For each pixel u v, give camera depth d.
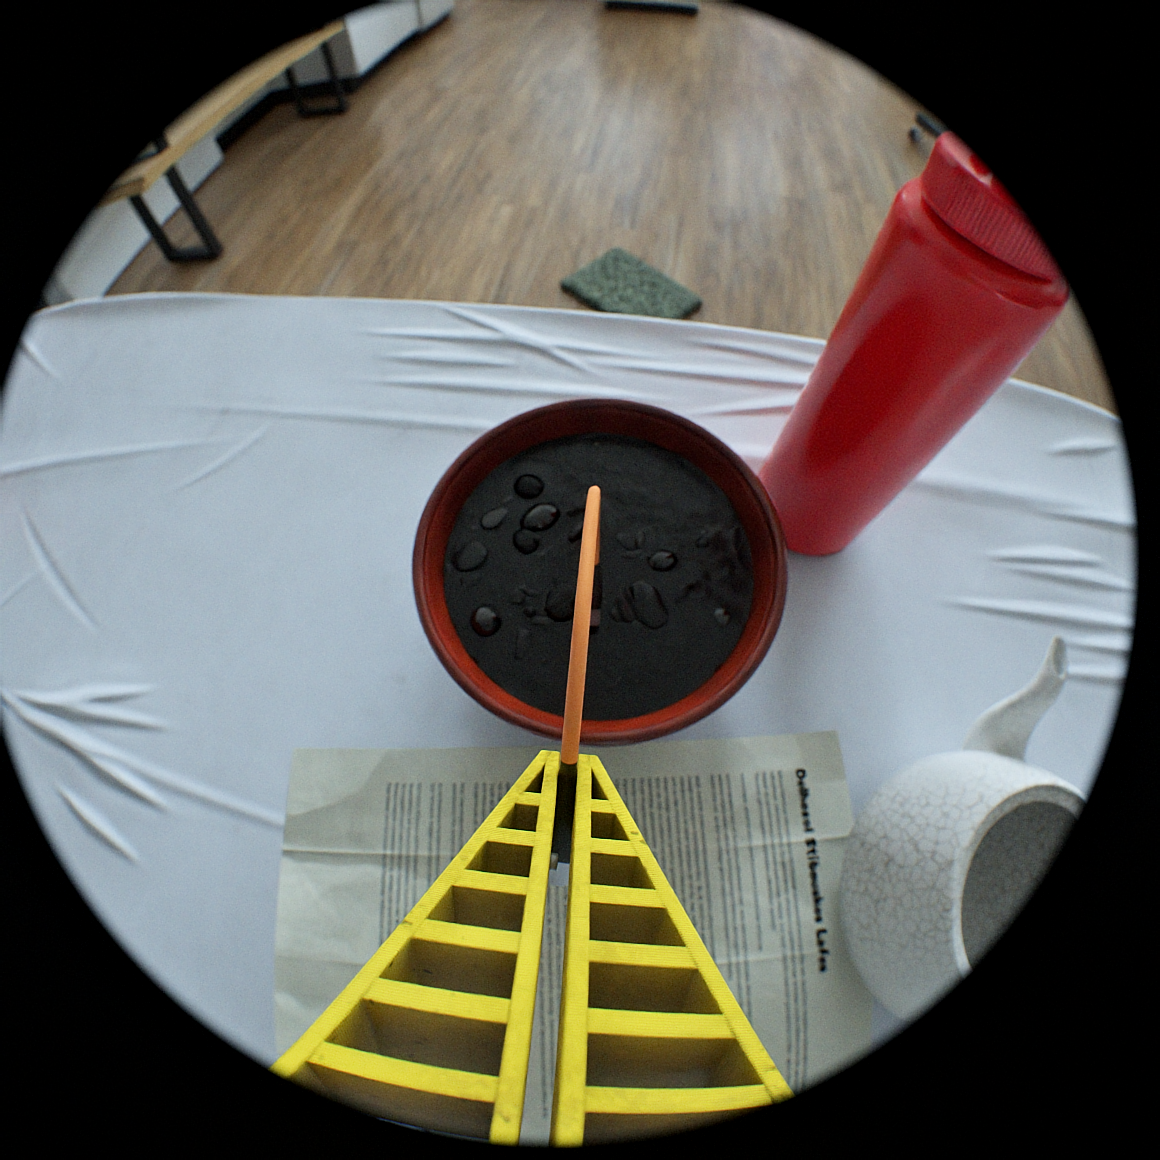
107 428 0.375
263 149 2.087
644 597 0.241
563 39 2.446
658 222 1.624
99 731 0.272
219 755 0.267
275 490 0.337
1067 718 0.247
